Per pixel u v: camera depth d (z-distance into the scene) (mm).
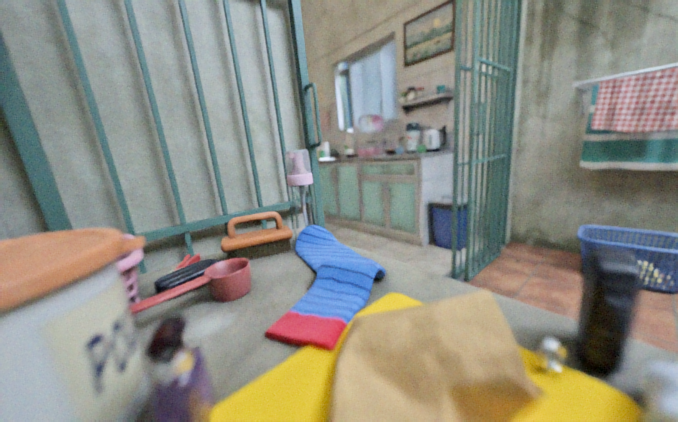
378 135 3153
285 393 178
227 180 656
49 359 125
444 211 2148
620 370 168
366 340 192
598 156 1646
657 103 1356
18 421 117
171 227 554
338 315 246
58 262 125
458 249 2167
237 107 649
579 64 1715
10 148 426
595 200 1804
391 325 191
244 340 241
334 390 159
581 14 1657
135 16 504
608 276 159
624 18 1530
